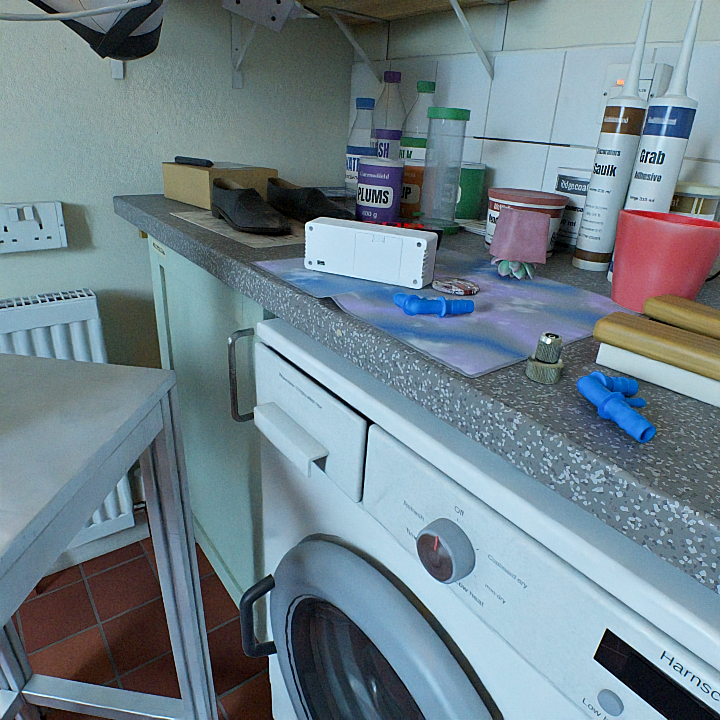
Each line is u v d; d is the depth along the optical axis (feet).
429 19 3.372
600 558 0.963
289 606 2.075
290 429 1.807
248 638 2.177
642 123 1.976
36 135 2.974
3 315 2.950
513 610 1.168
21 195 3.044
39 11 2.748
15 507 1.190
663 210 1.871
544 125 2.871
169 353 3.353
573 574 1.020
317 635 2.304
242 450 2.668
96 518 3.833
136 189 3.446
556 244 2.564
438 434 1.324
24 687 2.783
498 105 3.082
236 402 2.238
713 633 0.813
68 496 1.292
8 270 3.150
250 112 3.724
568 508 1.084
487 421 1.085
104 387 1.750
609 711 0.984
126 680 3.323
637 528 0.855
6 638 2.661
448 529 1.245
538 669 1.144
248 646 2.200
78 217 3.289
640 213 1.791
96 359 3.405
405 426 1.367
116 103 3.173
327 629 2.305
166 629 3.705
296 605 2.055
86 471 1.367
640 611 0.909
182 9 3.190
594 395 1.029
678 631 0.855
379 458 1.483
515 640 1.183
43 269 3.274
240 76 3.566
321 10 3.469
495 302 1.682
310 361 1.706
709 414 1.065
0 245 2.984
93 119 3.128
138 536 4.455
